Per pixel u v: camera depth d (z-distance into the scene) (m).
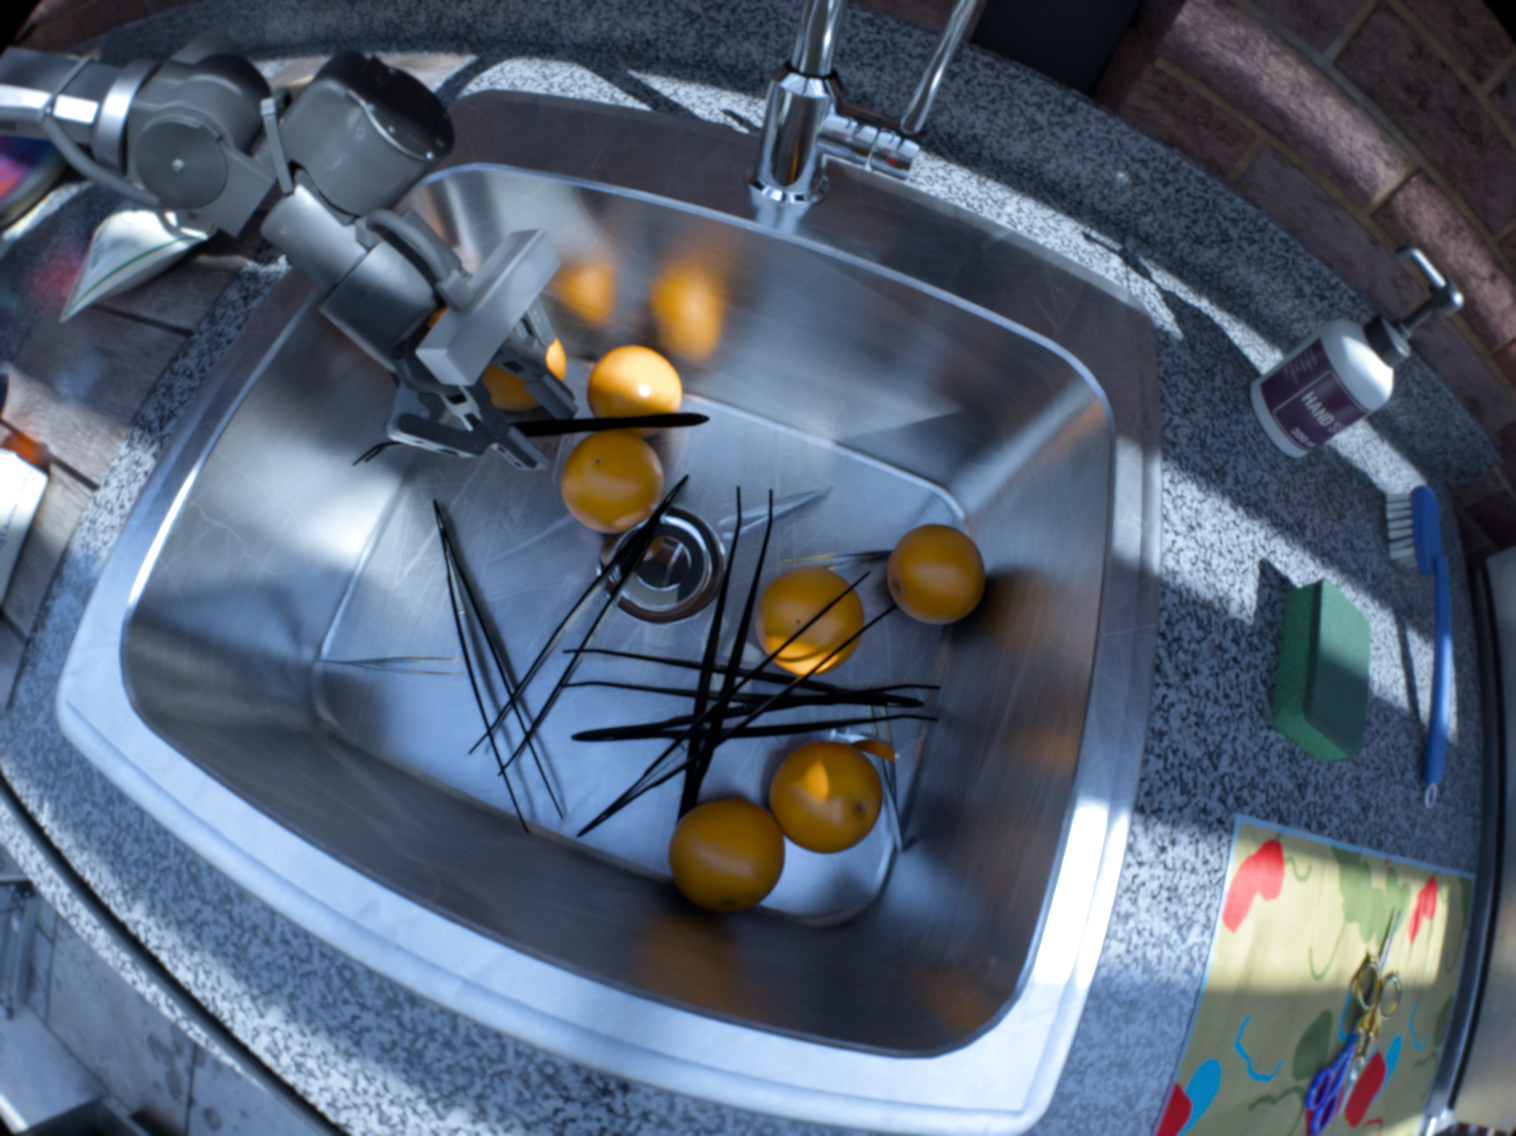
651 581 0.413
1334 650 0.249
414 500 0.409
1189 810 0.242
